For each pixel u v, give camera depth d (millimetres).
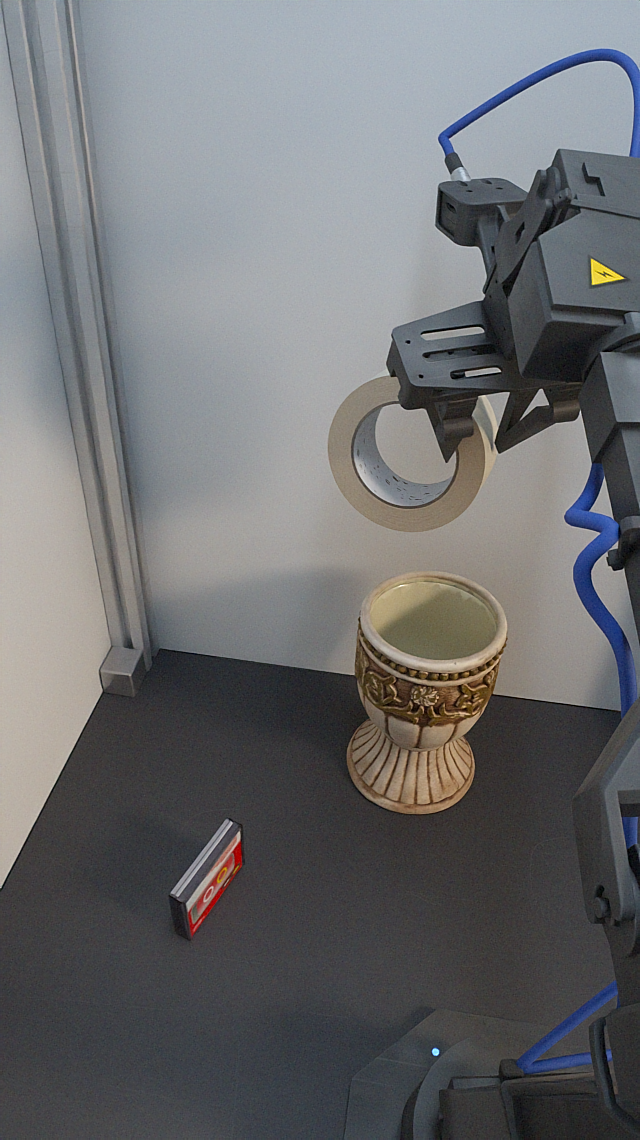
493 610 672
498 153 539
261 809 732
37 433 629
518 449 676
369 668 663
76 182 558
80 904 649
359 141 548
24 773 678
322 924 643
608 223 313
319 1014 584
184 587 837
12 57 513
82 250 589
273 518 763
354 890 668
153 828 711
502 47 499
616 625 275
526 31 492
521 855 700
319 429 695
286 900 659
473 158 543
